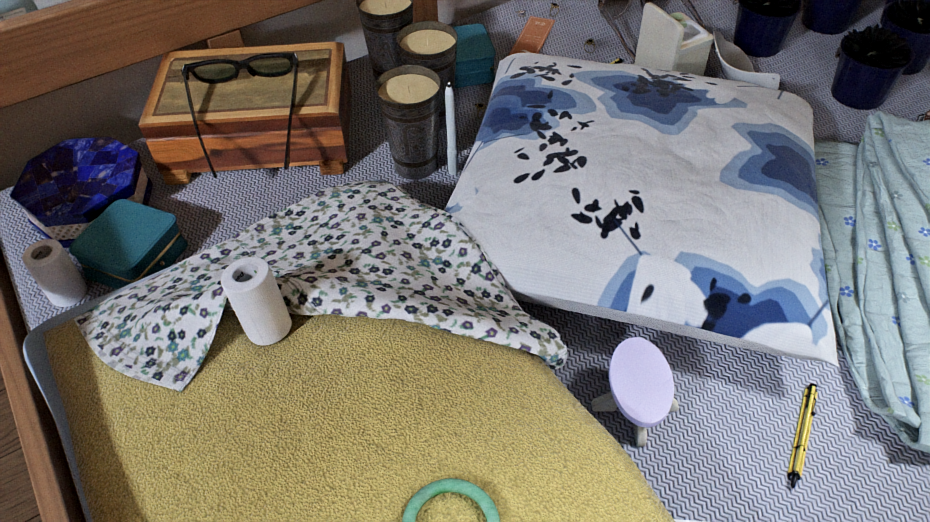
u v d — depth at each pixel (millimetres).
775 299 755
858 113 1101
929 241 886
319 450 622
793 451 748
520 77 984
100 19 1002
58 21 974
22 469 1141
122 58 1051
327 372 674
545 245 786
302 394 658
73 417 688
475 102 1145
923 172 951
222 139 996
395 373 671
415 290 733
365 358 682
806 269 775
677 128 879
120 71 1137
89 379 705
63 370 727
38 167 980
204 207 1009
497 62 1213
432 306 710
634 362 758
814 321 750
